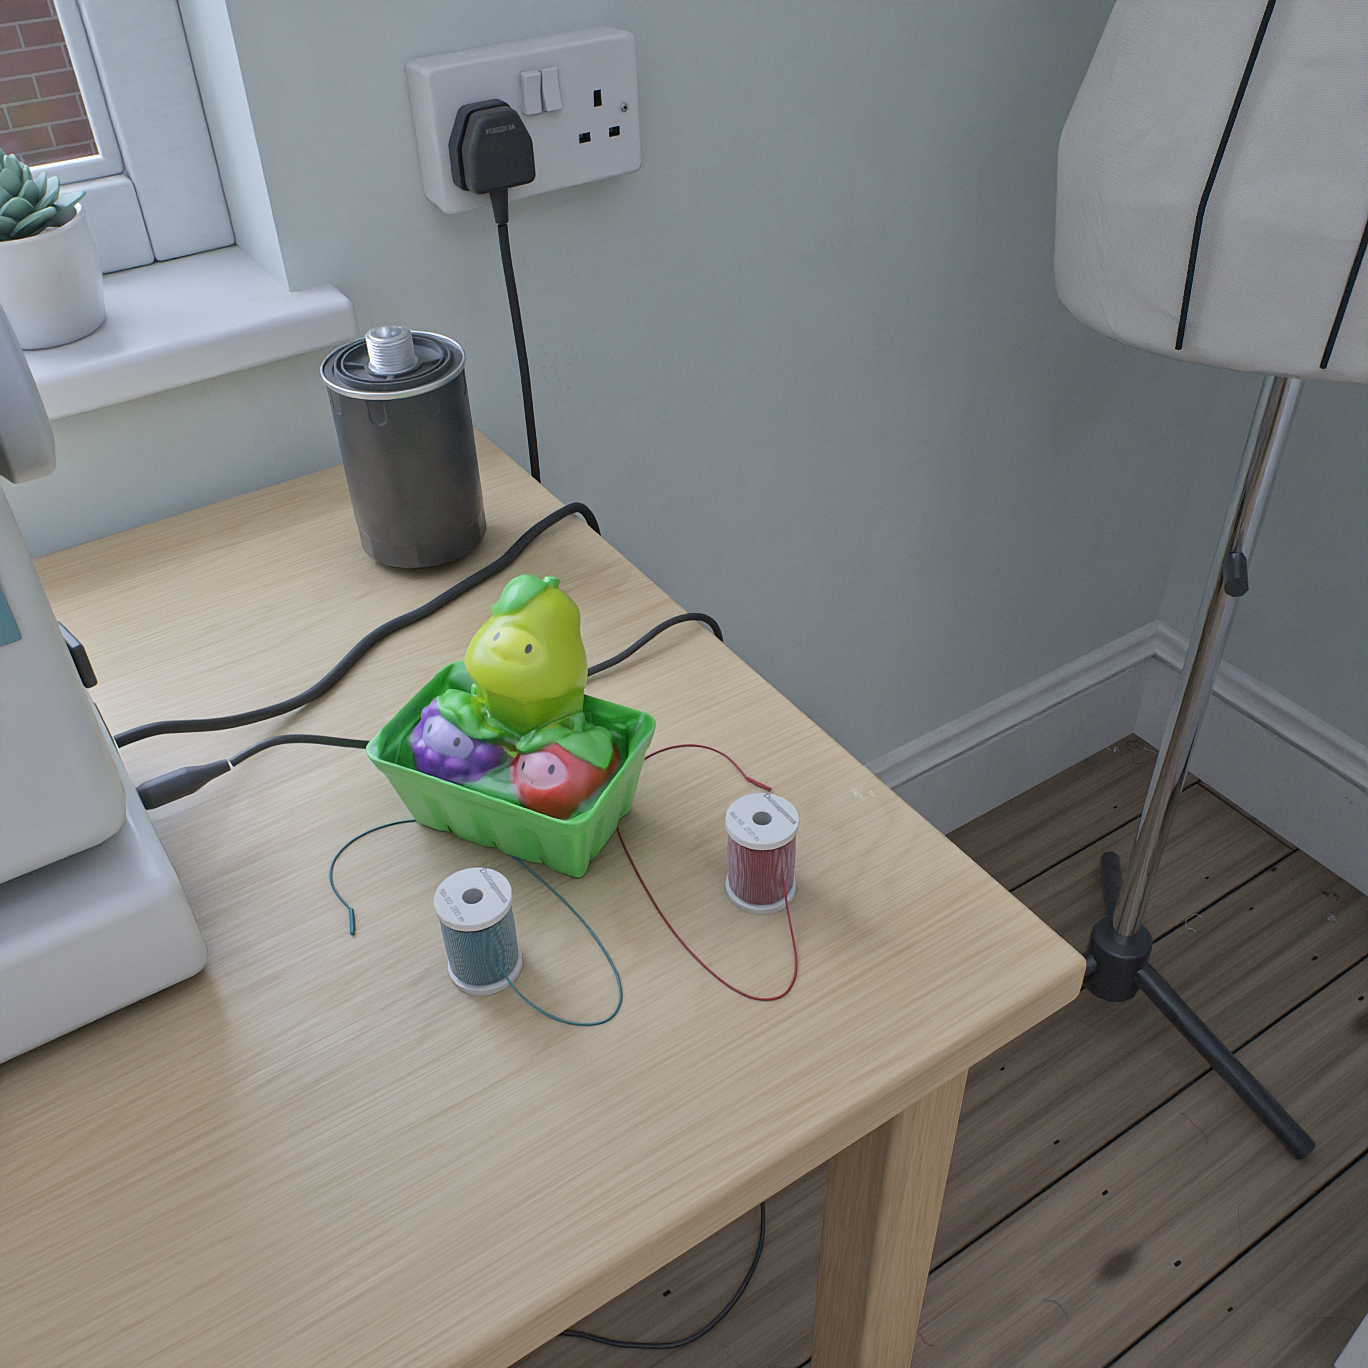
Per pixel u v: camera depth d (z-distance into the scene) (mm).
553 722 574
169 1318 432
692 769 634
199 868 590
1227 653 1599
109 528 839
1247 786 1624
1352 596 1422
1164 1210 1234
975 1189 1255
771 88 941
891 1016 520
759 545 1187
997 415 1279
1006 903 564
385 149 810
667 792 622
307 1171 473
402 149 816
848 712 1402
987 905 563
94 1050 515
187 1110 493
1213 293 800
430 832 605
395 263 852
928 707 1484
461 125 781
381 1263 445
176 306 810
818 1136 482
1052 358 1280
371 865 589
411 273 862
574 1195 463
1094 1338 1144
